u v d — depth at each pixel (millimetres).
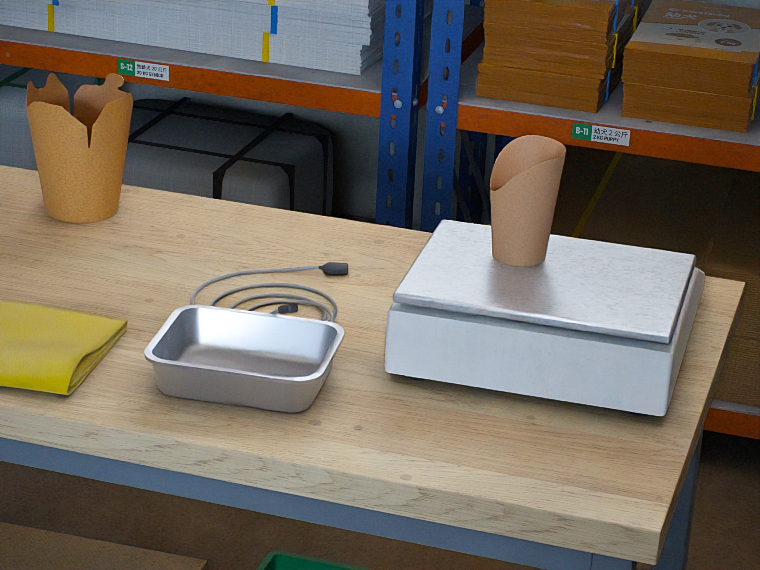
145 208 2396
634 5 3567
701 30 3431
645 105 3346
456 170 4135
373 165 4188
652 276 2020
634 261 2054
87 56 3578
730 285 2259
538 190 1986
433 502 1802
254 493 1893
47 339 2014
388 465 1832
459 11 3329
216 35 3570
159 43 3612
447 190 3462
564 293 1970
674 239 3533
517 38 3372
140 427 1879
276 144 3860
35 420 1901
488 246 2074
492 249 2046
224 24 3554
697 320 2165
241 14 3538
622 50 3501
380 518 1861
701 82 3304
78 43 3609
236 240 2316
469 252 2057
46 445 1909
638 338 1902
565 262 2043
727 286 2256
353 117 4159
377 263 2272
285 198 3745
